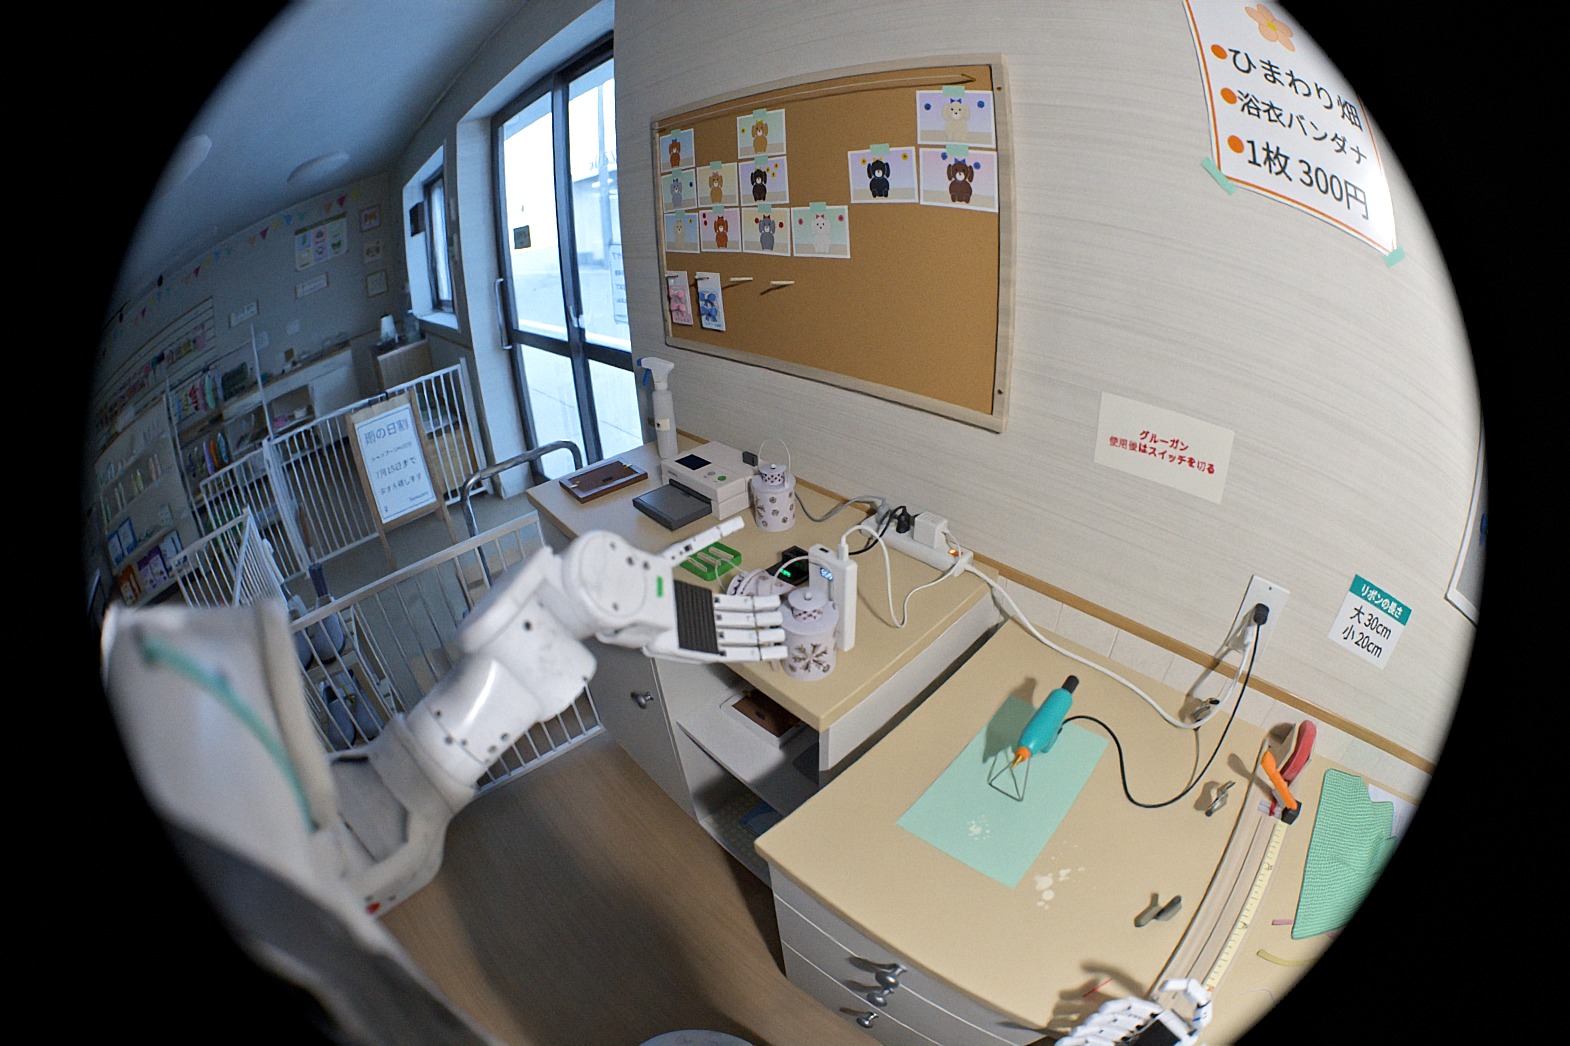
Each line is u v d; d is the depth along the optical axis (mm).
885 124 764
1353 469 437
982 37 588
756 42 857
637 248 1362
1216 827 501
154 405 1834
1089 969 389
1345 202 309
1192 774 591
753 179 998
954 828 603
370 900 269
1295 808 433
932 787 662
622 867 1289
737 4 836
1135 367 658
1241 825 476
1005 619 962
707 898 1217
